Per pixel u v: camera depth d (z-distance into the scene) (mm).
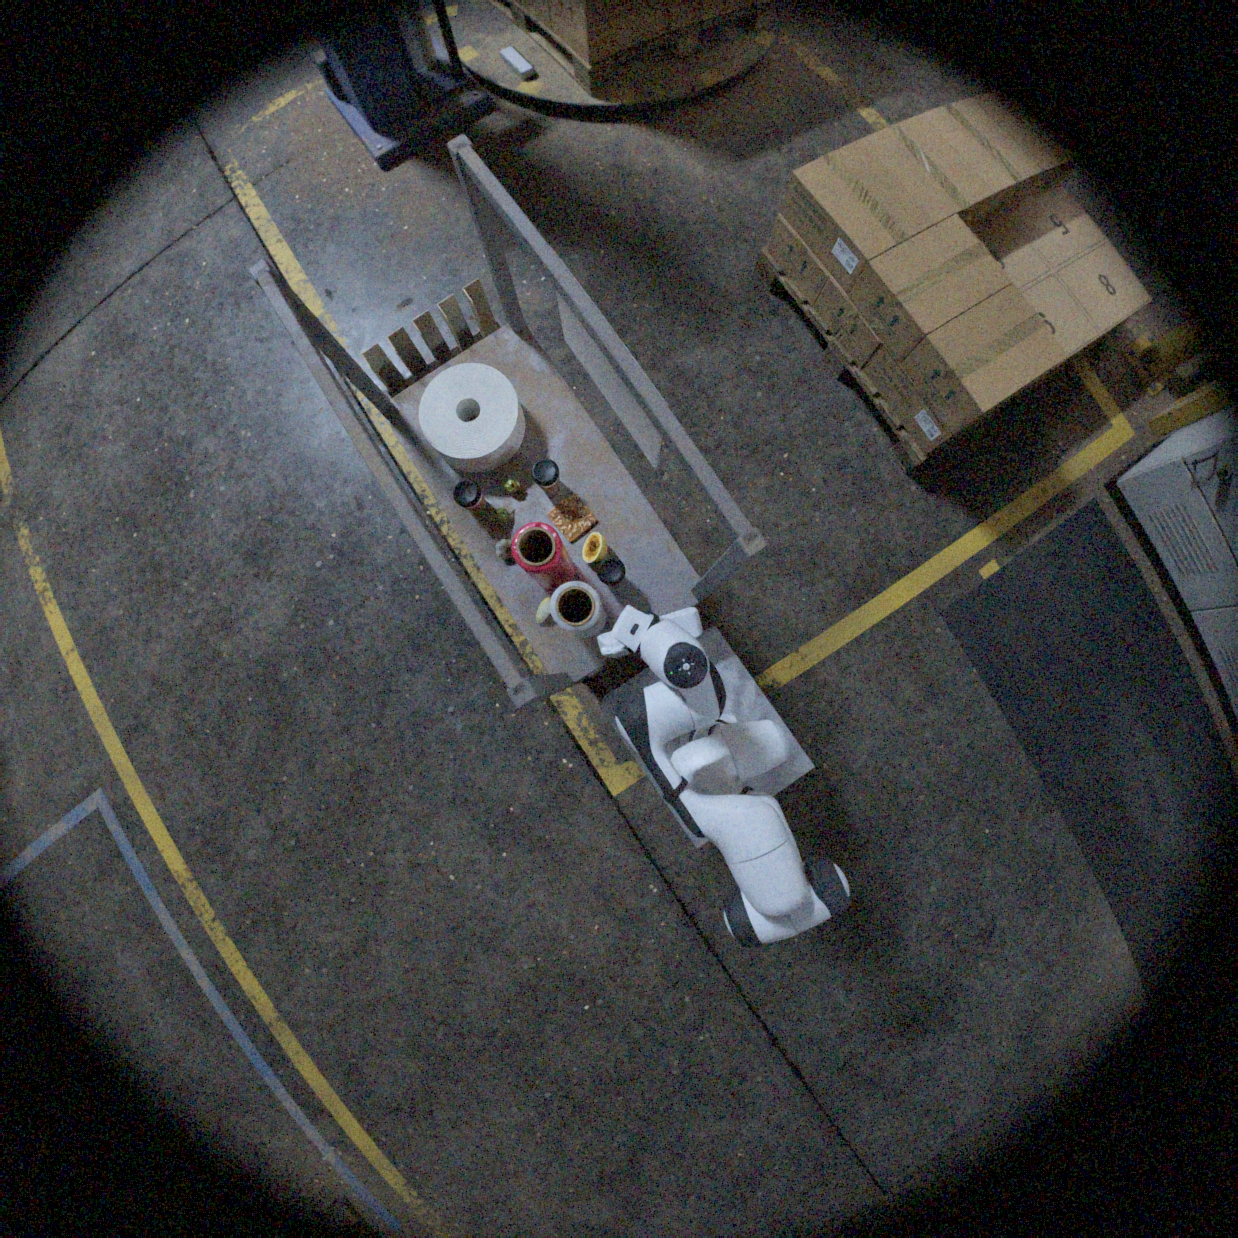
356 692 2151
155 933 2120
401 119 2224
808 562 2126
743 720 1563
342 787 2132
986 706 2073
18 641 2215
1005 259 1829
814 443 2152
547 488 1369
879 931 2037
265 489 2211
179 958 2111
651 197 2234
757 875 869
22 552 2239
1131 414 2119
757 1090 2014
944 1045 1999
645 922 2068
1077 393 2131
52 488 2251
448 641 2151
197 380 2252
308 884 2114
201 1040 2088
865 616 2107
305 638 2170
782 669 2105
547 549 1316
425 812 2116
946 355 1622
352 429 863
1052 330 1809
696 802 905
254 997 2093
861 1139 1985
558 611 1110
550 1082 2041
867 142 1673
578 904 2079
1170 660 2051
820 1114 1999
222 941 2109
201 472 2226
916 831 2055
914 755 2072
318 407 2224
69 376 2283
